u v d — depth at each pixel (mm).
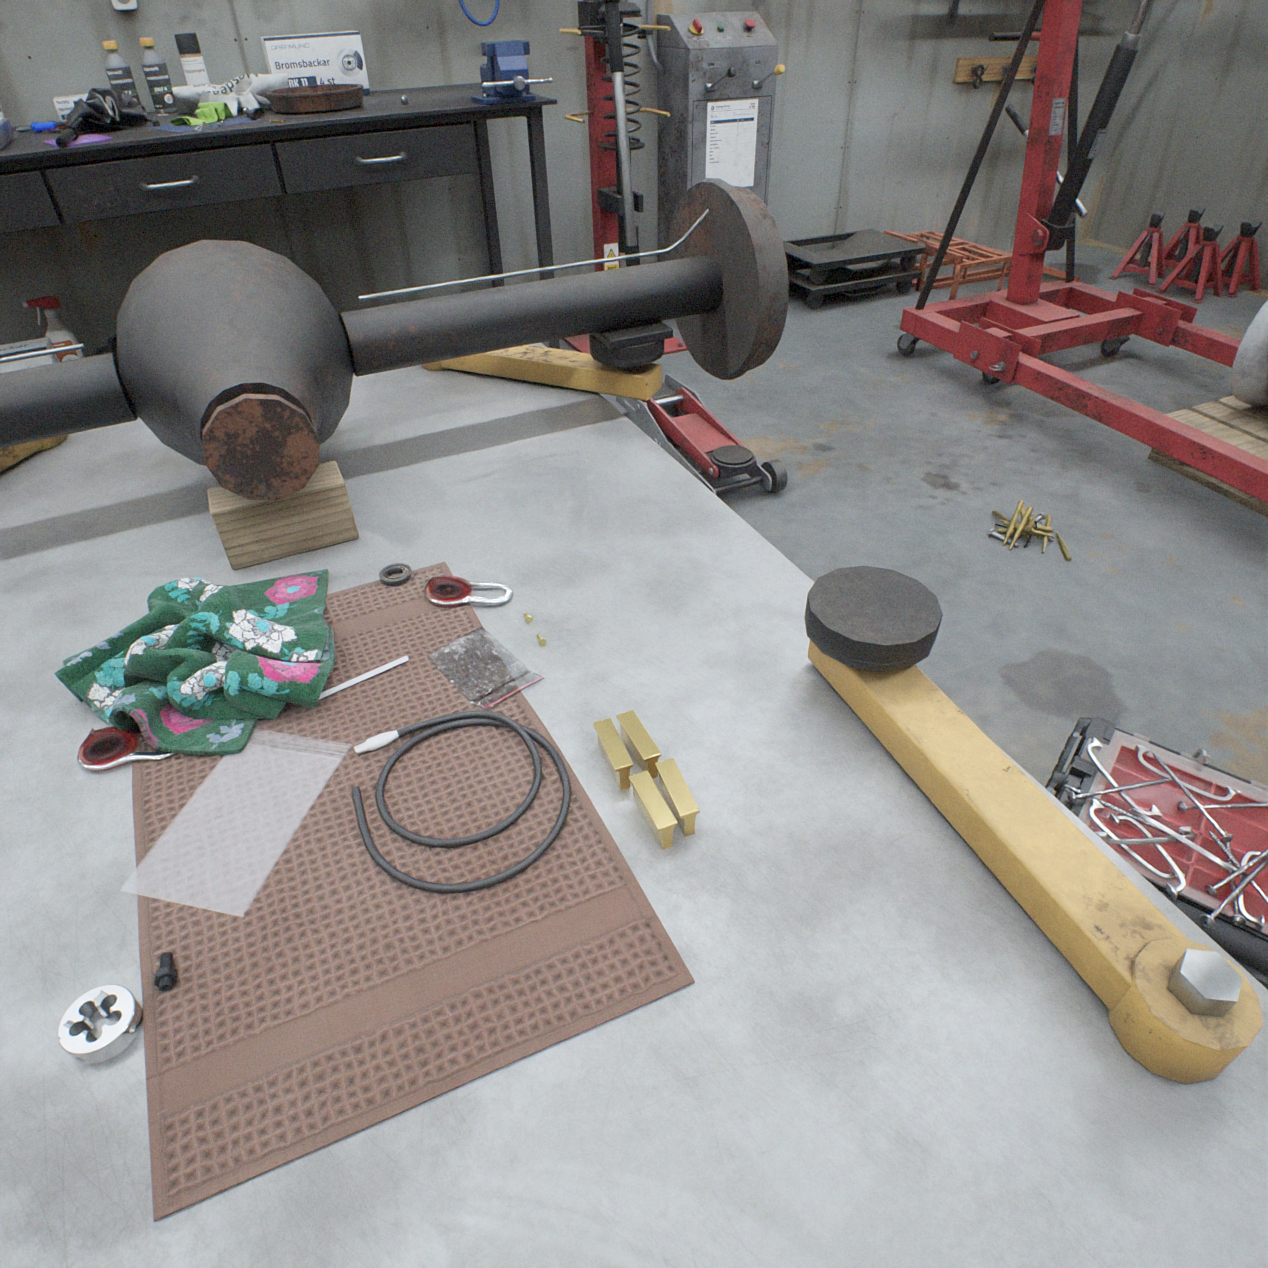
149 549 928
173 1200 423
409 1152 444
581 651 774
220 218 2729
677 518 956
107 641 725
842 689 705
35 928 553
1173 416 2370
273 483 822
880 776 648
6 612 839
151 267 910
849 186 3699
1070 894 514
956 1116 453
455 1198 427
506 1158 442
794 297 3722
